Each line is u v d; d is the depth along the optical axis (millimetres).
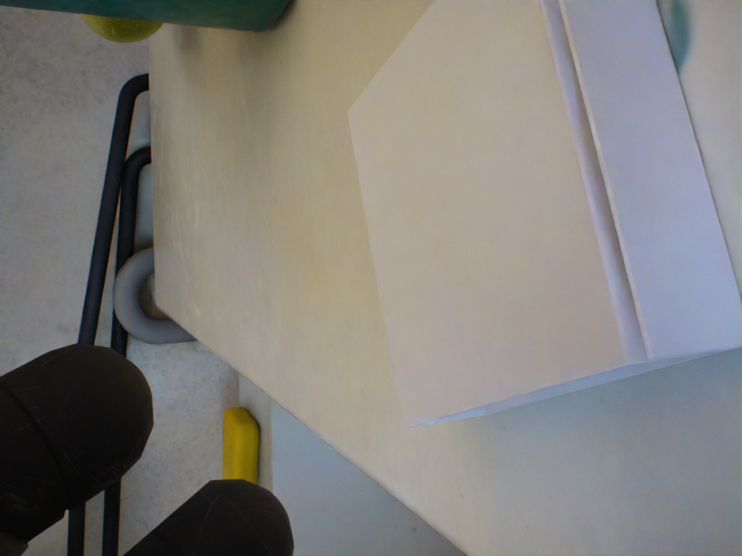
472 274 186
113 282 795
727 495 162
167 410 838
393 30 283
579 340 153
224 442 805
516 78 166
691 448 170
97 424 118
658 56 165
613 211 145
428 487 277
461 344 192
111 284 794
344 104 325
